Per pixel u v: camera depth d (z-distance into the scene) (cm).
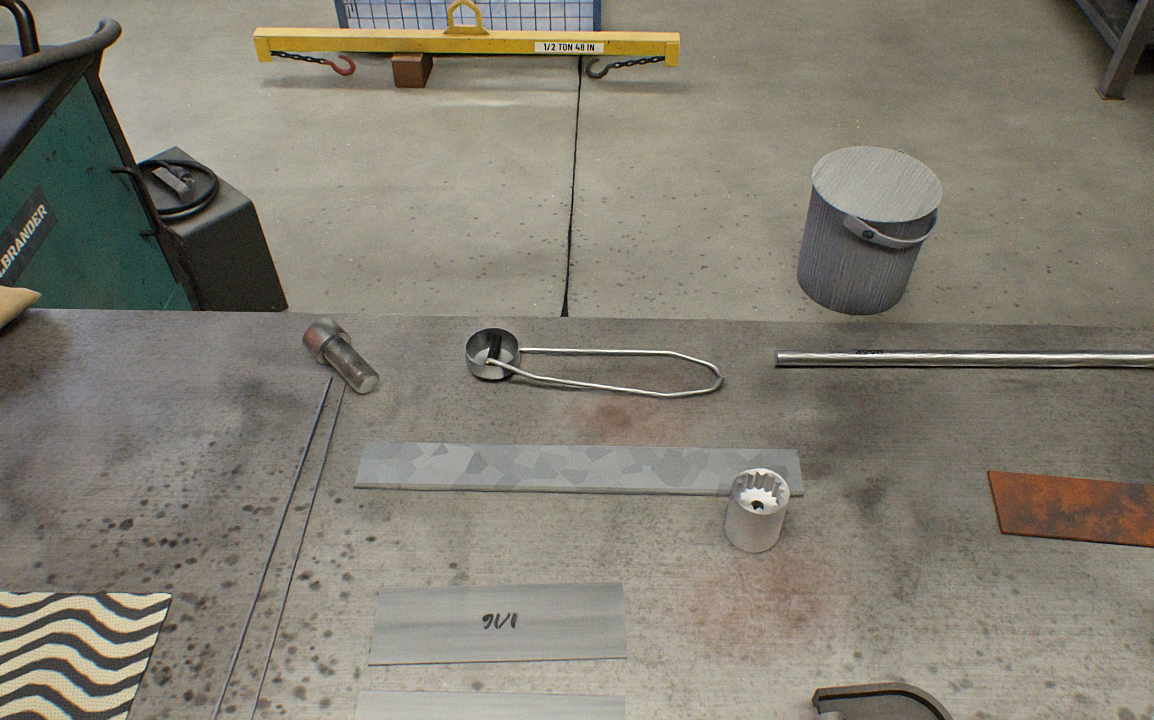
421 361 70.7
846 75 276.4
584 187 236.9
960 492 62.4
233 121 258.1
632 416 67.0
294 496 62.0
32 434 65.7
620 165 243.7
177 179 183.8
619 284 211.0
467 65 280.0
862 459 64.3
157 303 150.5
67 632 55.0
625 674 53.4
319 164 243.8
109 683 52.8
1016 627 55.5
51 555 58.8
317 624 55.6
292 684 53.0
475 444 64.3
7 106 118.0
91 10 304.6
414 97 267.2
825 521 60.7
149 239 147.5
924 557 58.9
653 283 211.3
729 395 68.4
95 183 131.7
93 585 57.4
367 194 234.6
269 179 239.1
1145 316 204.0
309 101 265.5
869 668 53.7
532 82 273.2
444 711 51.6
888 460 64.2
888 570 58.2
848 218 184.9
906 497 62.1
